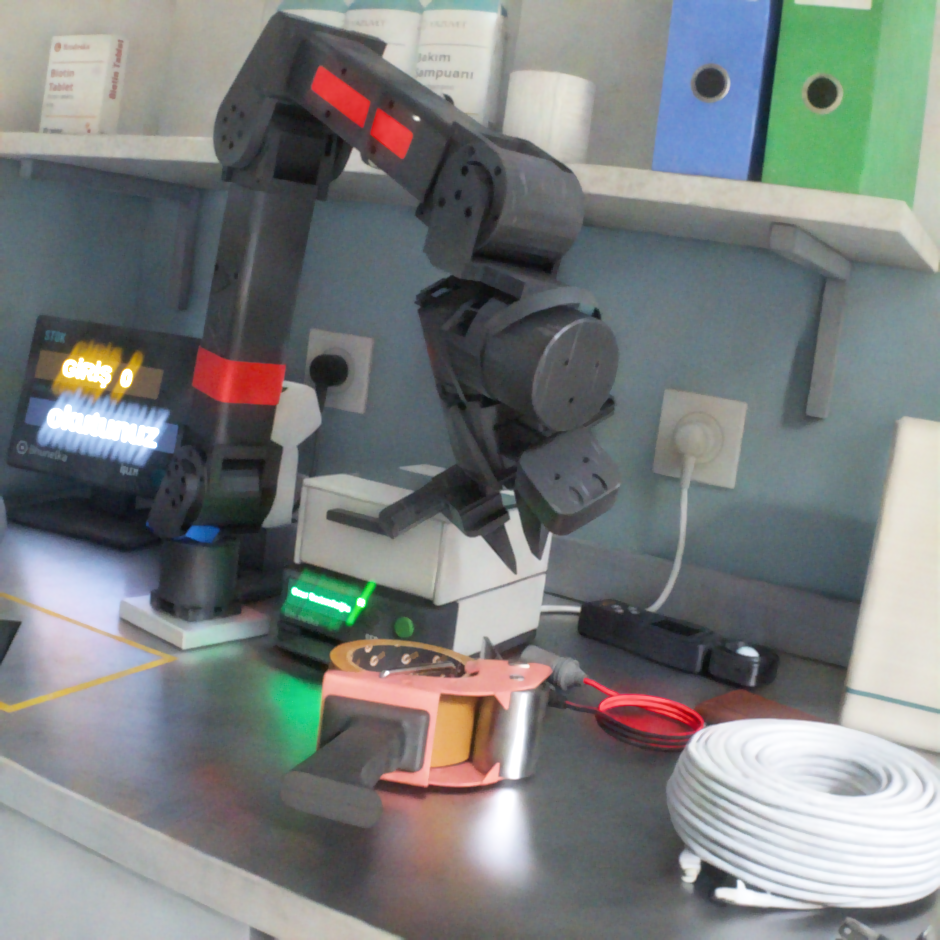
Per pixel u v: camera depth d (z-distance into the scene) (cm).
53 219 127.5
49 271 128.7
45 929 64.9
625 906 56.9
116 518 118.3
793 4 74.6
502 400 62.5
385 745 62.8
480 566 88.4
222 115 80.1
